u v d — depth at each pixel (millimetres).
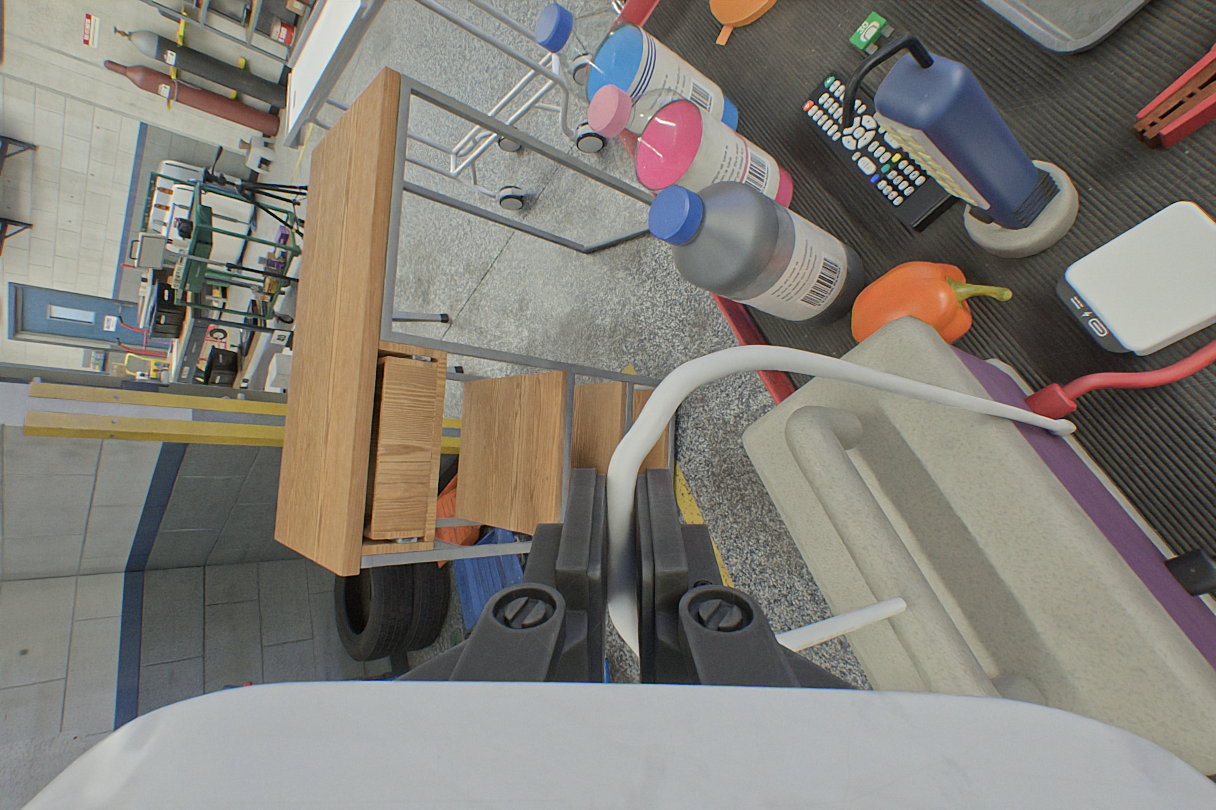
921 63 296
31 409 1690
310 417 1356
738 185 439
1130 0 417
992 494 283
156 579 2557
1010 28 474
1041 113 453
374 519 1158
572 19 533
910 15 536
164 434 1874
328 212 1403
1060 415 385
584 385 1758
